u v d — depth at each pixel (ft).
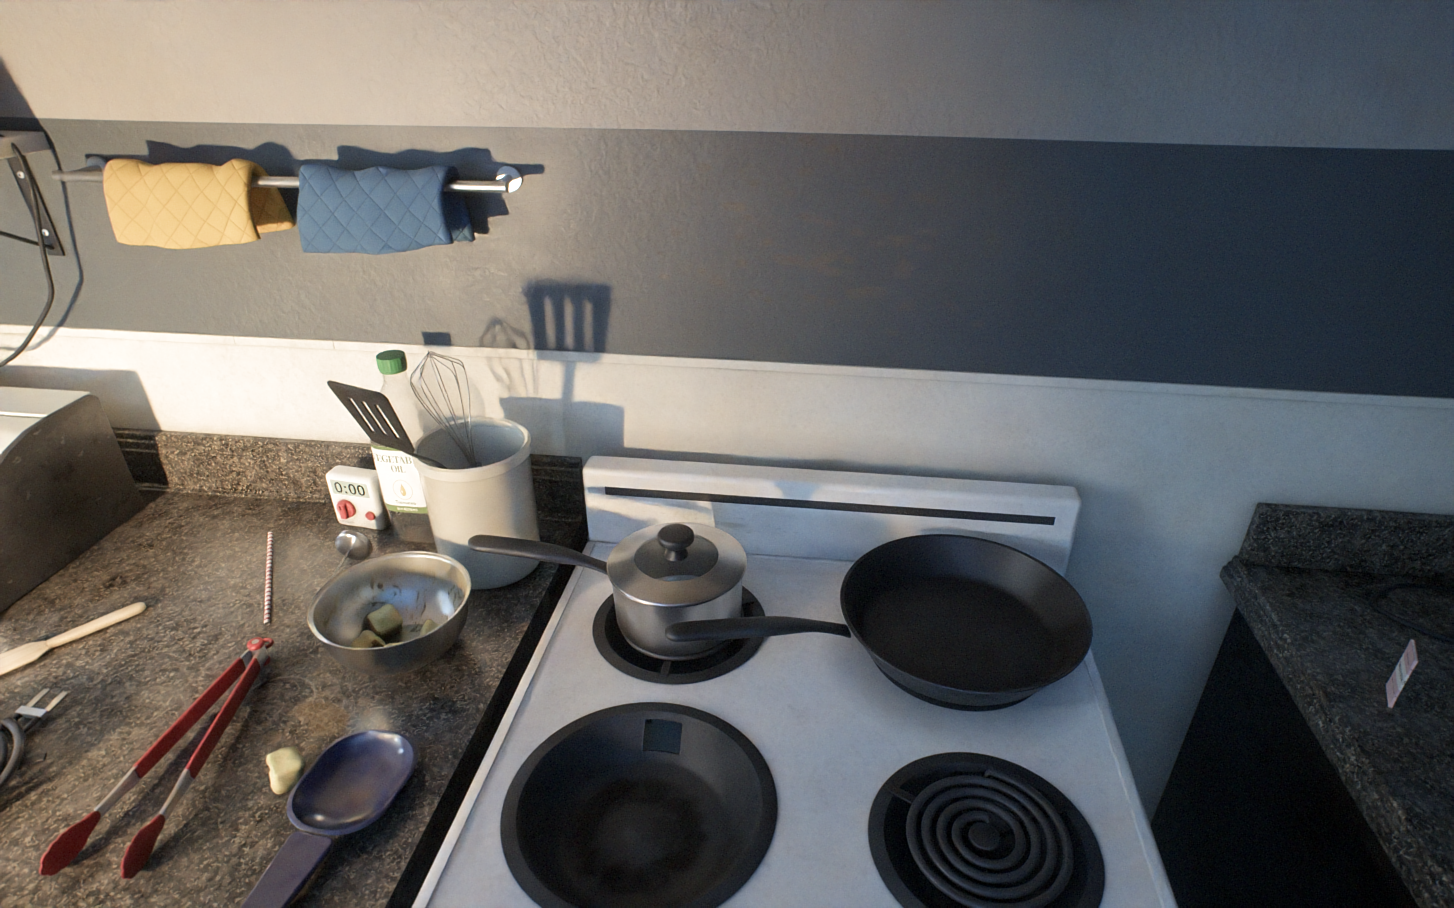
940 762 2.602
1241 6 2.573
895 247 3.082
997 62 2.735
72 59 3.110
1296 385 3.146
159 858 2.316
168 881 2.257
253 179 3.071
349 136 3.125
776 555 3.543
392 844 2.355
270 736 2.691
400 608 3.162
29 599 3.284
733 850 2.447
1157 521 3.512
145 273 3.523
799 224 3.084
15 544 3.246
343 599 3.045
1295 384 3.145
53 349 3.776
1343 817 2.836
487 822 2.425
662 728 3.015
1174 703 3.992
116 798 2.445
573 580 3.392
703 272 3.221
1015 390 3.301
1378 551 3.375
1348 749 2.685
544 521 3.764
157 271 3.511
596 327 3.392
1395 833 2.440
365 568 3.093
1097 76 2.718
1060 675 2.667
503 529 3.227
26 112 3.235
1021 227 2.988
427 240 3.016
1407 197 2.780
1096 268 3.026
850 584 3.107
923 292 3.152
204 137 3.196
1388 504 3.341
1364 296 2.955
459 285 3.373
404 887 2.297
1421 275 2.896
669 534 2.957
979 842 2.327
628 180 3.081
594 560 3.071
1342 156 2.743
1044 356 3.217
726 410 3.506
